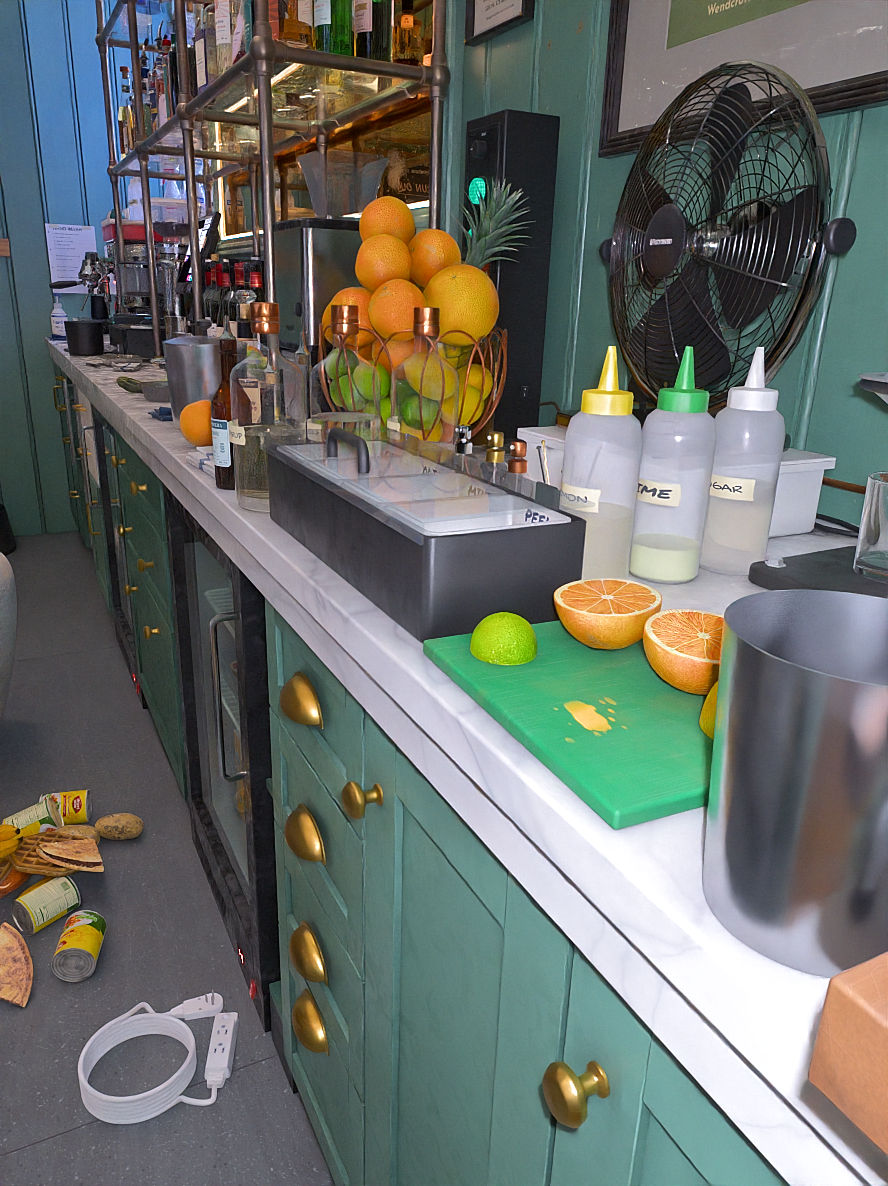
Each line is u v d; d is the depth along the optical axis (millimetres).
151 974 1583
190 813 1921
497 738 513
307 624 845
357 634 684
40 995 1529
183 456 1331
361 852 842
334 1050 1033
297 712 909
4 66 3667
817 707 300
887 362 984
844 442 1048
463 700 560
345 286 1469
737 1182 401
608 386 732
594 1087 490
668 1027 403
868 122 968
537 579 668
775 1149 349
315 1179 1227
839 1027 239
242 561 1059
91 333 3086
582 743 486
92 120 3870
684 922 366
